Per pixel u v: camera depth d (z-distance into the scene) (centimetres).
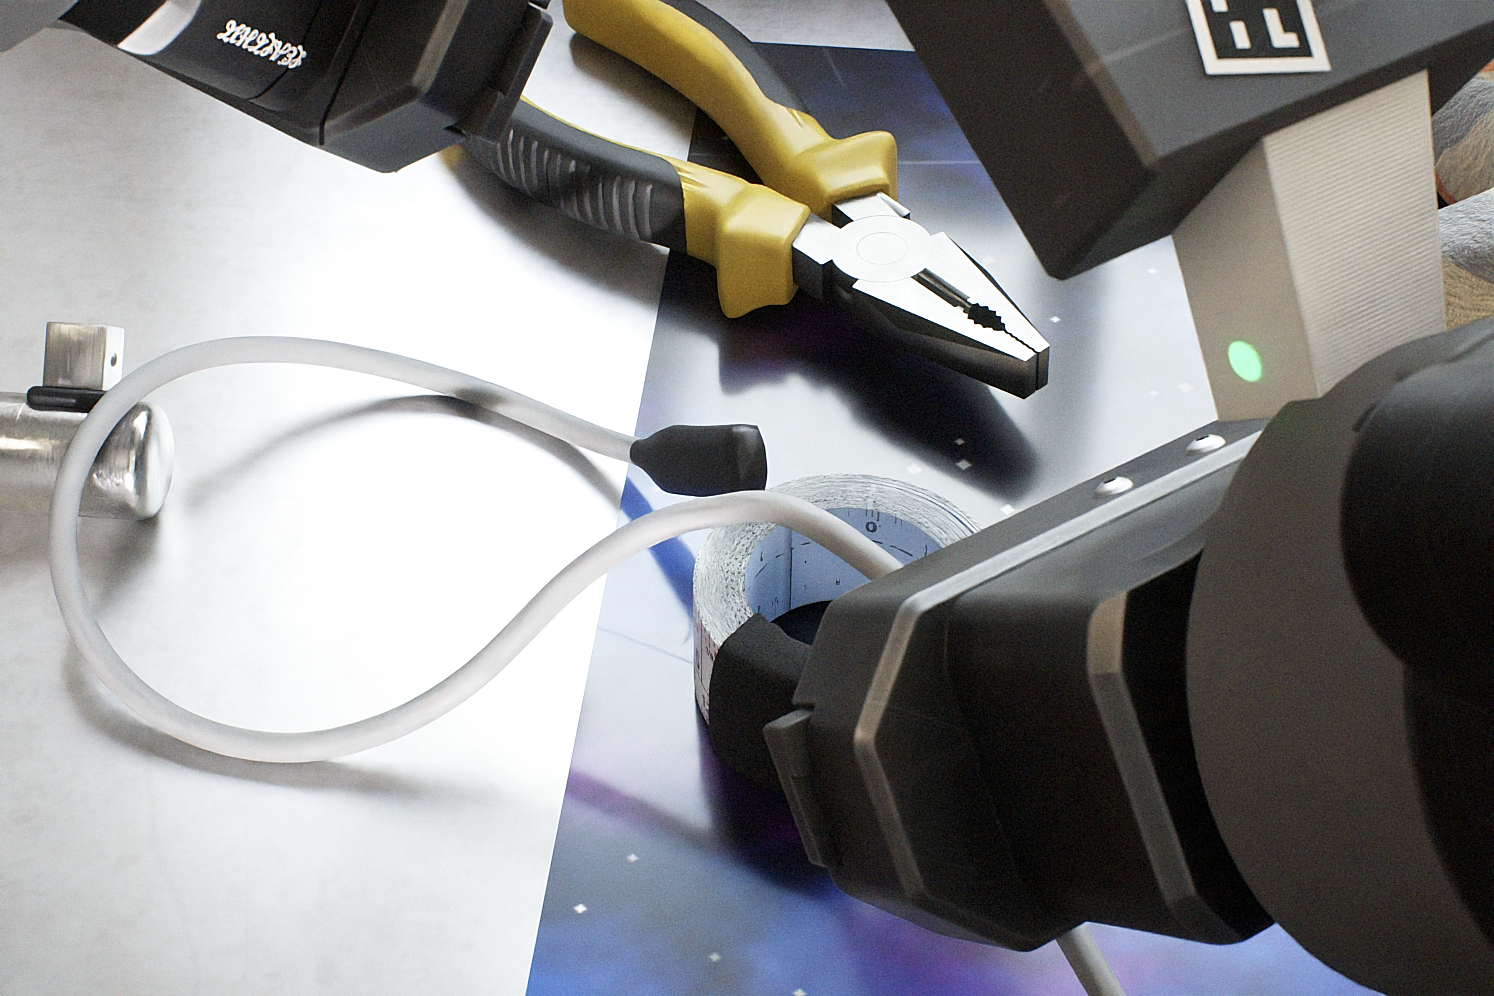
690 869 50.3
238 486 57.6
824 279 59.2
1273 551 33.7
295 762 52.5
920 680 39.4
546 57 67.6
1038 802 38.7
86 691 53.8
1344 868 32.9
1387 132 34.8
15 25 38.7
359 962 49.3
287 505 57.2
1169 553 37.4
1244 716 33.7
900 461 57.5
